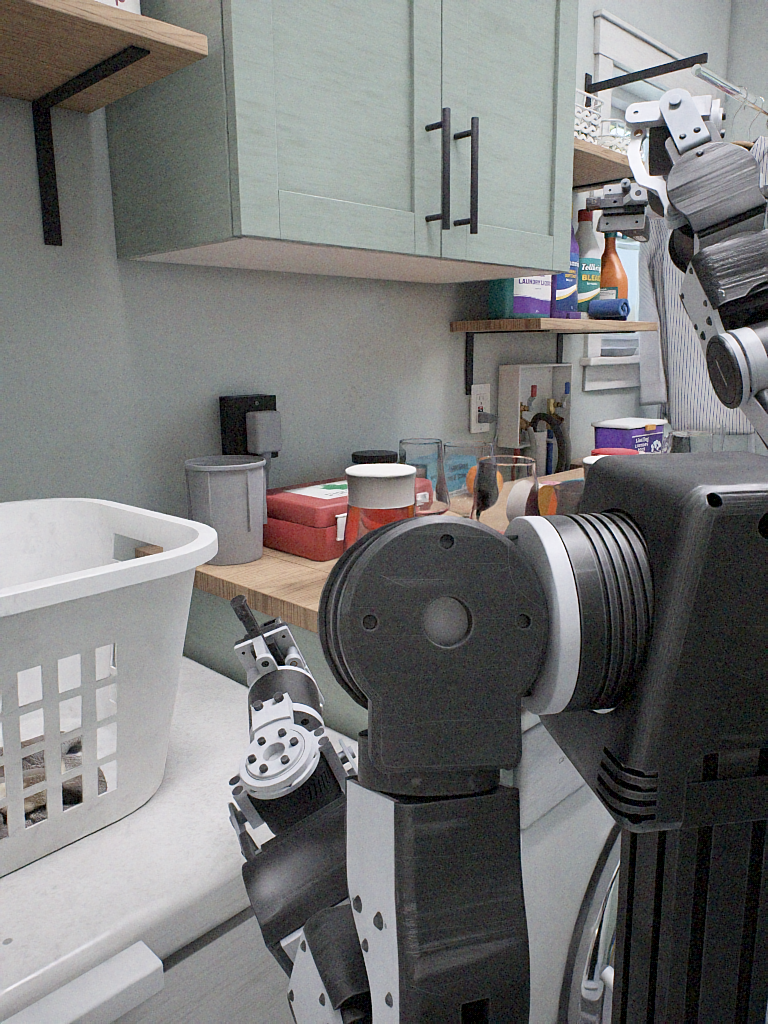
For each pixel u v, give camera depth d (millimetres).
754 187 572
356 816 366
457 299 1746
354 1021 361
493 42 1248
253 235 964
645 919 432
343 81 1042
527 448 1973
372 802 352
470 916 332
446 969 321
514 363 1933
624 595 346
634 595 346
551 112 1384
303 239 1020
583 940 922
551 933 885
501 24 1257
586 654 343
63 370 1137
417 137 1144
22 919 629
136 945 625
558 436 1933
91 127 1120
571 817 883
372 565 334
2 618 614
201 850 713
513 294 1640
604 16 1975
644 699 346
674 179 595
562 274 1772
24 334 1091
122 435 1216
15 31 824
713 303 574
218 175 962
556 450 2124
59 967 586
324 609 388
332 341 1499
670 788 350
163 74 957
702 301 589
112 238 1163
